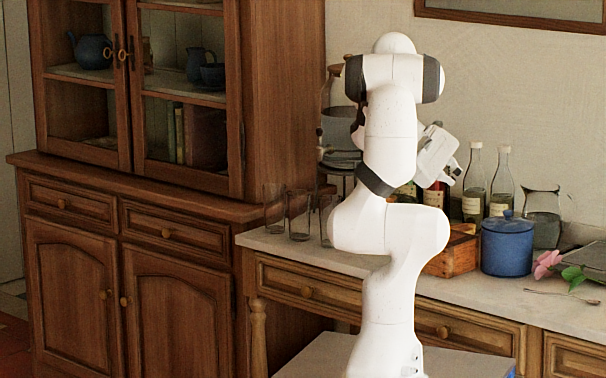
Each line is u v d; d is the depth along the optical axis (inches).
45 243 171.15
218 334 150.46
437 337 122.71
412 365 106.96
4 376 186.80
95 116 179.77
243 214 143.48
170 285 154.70
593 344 110.80
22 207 174.08
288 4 145.59
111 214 160.20
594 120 129.81
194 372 155.03
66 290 169.71
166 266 154.39
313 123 152.18
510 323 116.33
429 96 106.71
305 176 152.68
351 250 105.36
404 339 106.11
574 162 132.42
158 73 166.03
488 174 140.14
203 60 158.85
